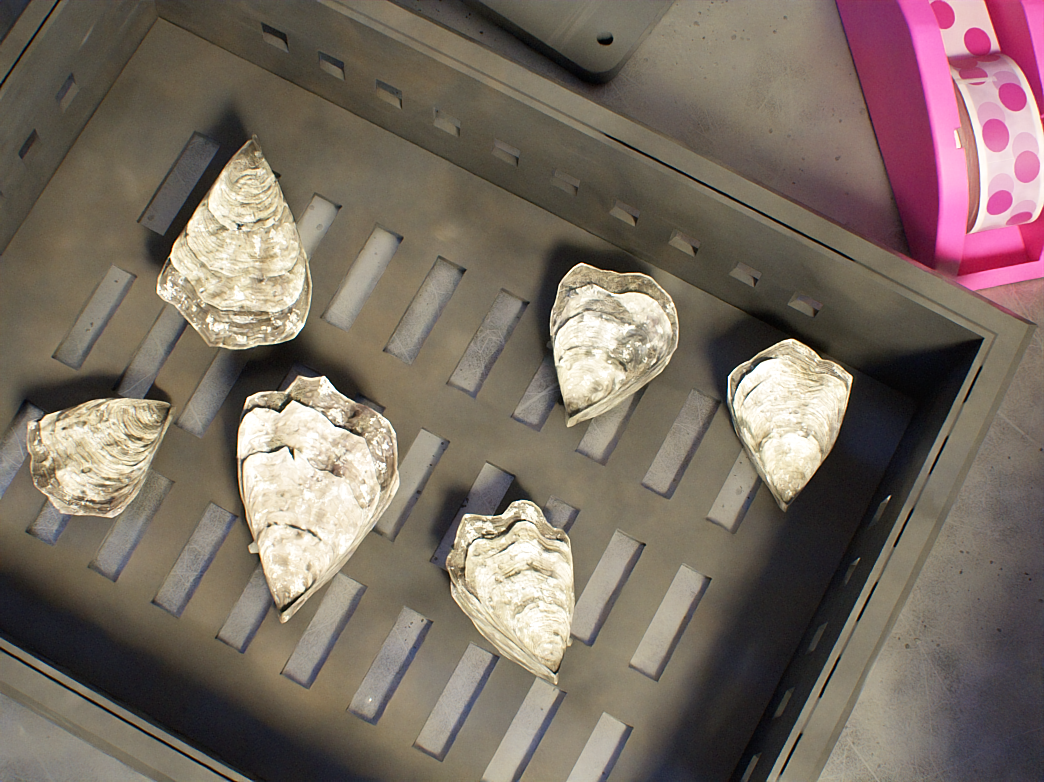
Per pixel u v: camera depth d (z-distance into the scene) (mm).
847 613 650
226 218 711
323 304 736
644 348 712
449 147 745
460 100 710
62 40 704
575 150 701
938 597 719
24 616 699
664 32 778
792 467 708
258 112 756
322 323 734
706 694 701
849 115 771
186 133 753
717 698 701
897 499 673
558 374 712
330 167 751
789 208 683
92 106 751
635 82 771
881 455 728
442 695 702
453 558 692
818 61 777
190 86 758
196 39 764
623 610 708
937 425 673
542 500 718
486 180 752
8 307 731
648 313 716
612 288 722
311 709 694
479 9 773
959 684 710
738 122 768
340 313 740
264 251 712
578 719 697
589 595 714
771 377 707
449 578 709
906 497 658
